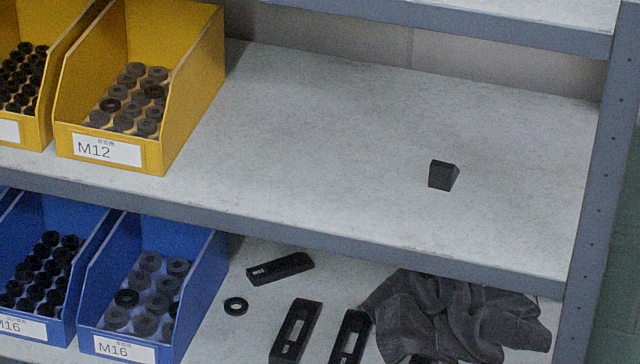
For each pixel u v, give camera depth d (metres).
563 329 1.595
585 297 1.556
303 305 1.997
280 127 1.782
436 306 1.991
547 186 1.695
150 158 1.671
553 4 1.384
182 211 1.656
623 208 1.977
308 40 1.956
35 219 2.100
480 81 1.915
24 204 2.049
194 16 1.813
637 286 2.057
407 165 1.722
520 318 1.960
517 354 1.959
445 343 1.932
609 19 1.363
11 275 2.053
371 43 1.929
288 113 1.810
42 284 2.030
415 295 2.020
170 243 2.084
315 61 1.918
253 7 1.949
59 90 1.677
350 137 1.768
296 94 1.848
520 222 1.634
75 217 2.109
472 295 2.010
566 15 1.367
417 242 1.597
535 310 2.009
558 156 1.748
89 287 1.916
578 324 1.584
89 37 1.738
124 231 2.014
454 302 1.944
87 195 1.686
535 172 1.718
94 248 1.969
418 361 1.874
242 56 1.923
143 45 1.867
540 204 1.664
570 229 1.626
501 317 1.951
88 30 1.728
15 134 1.708
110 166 1.698
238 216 1.635
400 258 1.602
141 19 1.841
